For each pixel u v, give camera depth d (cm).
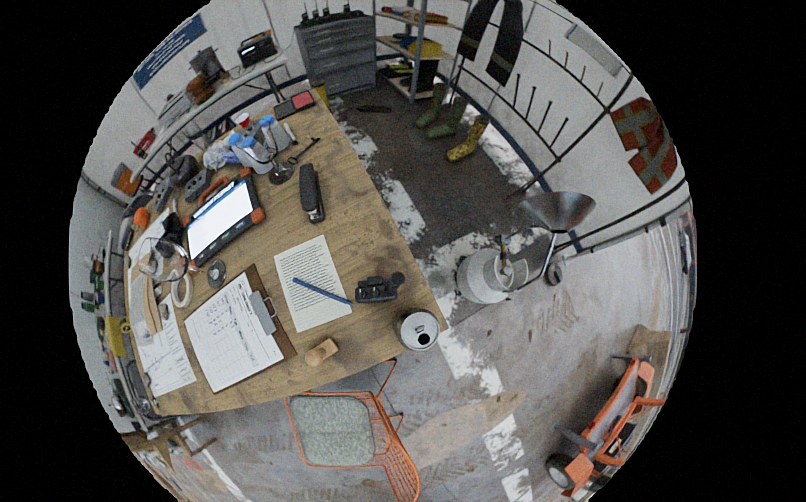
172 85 60.0
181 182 41.0
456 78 127.6
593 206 38.9
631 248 133.9
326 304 38.9
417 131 152.6
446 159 146.1
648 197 37.6
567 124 75.8
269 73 121.4
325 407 66.5
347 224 42.4
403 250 41.3
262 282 39.7
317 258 40.8
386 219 42.6
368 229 42.2
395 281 13.0
